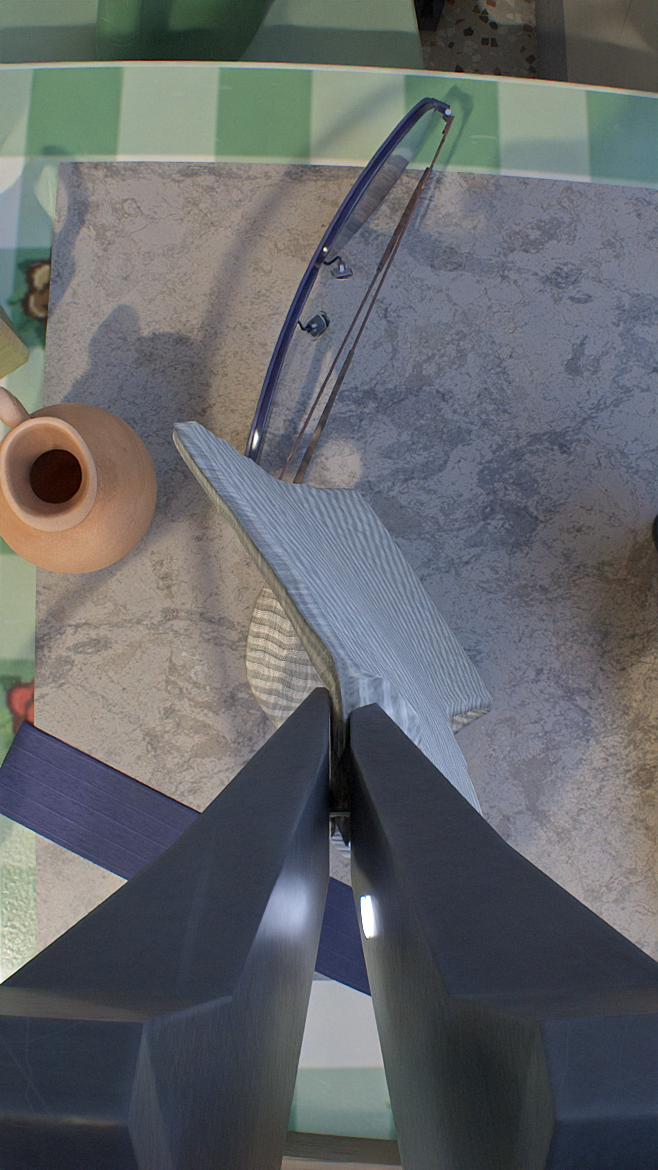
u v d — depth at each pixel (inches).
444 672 11.18
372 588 10.70
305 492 11.78
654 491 14.39
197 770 13.81
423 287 14.24
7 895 13.61
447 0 46.16
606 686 14.25
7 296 13.87
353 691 4.66
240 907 3.17
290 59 27.89
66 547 11.74
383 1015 3.96
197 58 25.81
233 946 2.98
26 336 13.87
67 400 13.84
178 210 14.03
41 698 13.69
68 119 14.01
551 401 14.32
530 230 14.39
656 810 14.24
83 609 13.77
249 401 14.02
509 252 14.35
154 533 13.87
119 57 22.55
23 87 13.98
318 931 4.38
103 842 13.64
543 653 14.20
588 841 14.16
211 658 13.87
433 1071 3.04
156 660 13.82
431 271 14.26
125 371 13.91
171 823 13.71
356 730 4.42
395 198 14.26
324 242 11.84
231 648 13.90
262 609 13.78
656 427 14.42
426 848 3.51
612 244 14.47
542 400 14.31
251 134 14.19
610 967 2.85
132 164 14.01
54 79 14.01
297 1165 12.92
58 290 13.88
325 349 14.12
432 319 14.24
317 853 4.20
